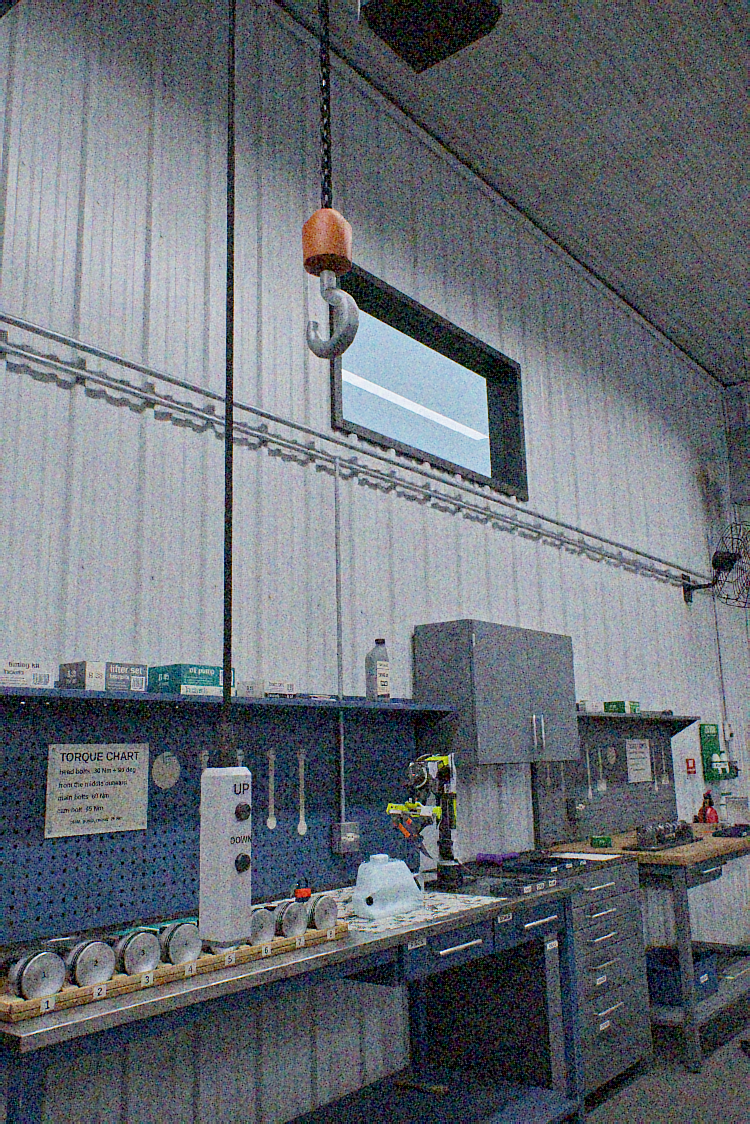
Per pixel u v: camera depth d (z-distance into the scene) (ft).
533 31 13.612
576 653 17.269
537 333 18.040
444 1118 9.995
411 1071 11.503
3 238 8.960
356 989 11.344
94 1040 5.923
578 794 16.196
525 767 15.220
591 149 16.330
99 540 9.356
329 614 11.961
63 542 9.043
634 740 18.318
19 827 8.084
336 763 11.668
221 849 4.032
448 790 11.231
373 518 13.027
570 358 18.924
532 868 12.007
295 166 12.825
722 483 25.878
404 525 13.552
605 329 20.753
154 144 10.705
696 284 21.175
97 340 9.734
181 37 11.420
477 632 12.739
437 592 14.005
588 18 13.417
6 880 7.923
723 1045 14.264
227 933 3.964
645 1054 13.009
